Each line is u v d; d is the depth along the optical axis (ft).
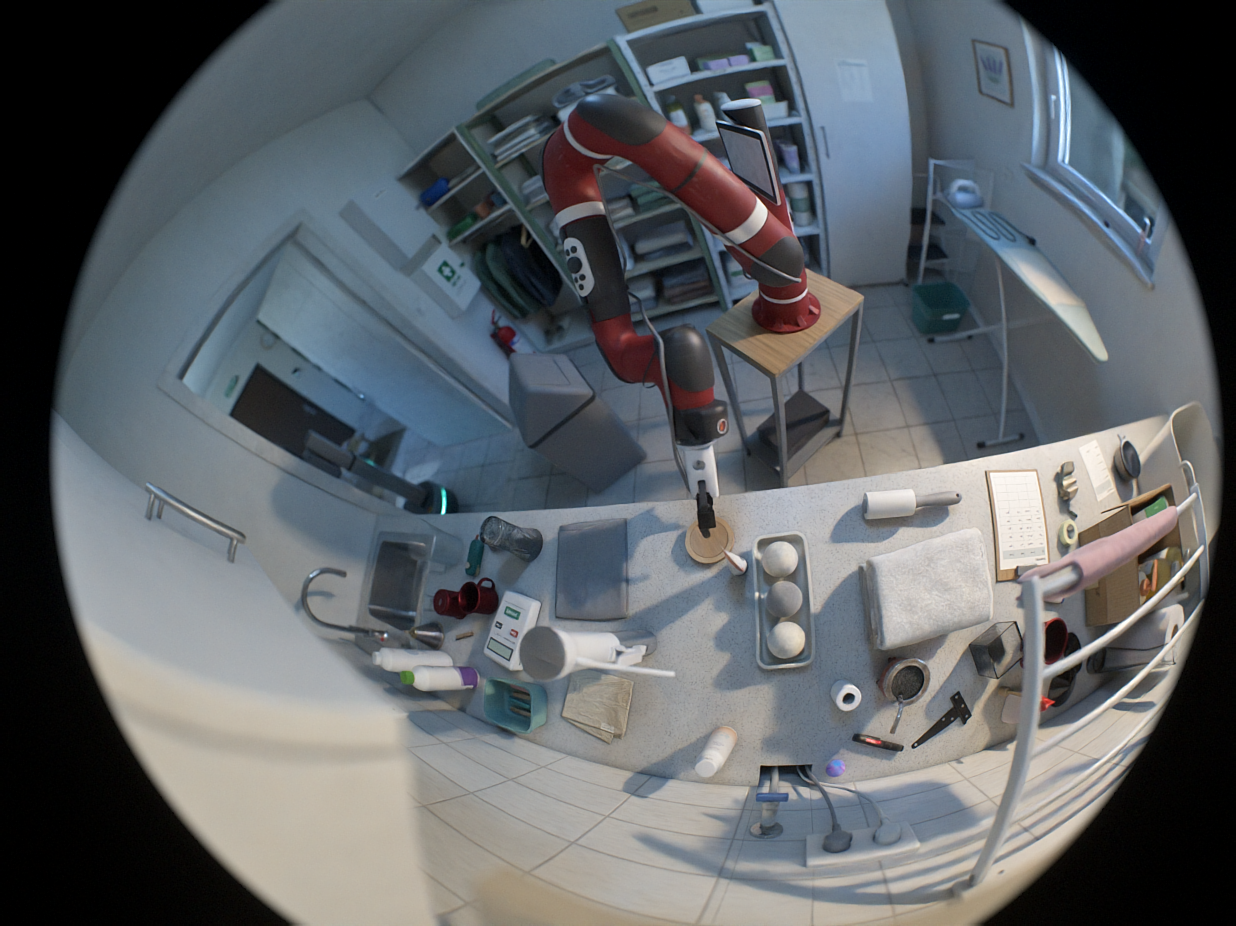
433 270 5.118
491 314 7.177
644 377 1.820
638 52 3.127
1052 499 1.181
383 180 3.644
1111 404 1.295
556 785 1.362
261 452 2.578
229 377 7.582
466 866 0.484
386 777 0.203
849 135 3.118
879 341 5.359
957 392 4.277
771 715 1.571
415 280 5.078
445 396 7.009
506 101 3.500
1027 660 0.383
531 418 4.413
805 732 1.430
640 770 1.654
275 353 9.944
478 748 1.652
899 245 4.709
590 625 2.310
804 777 1.287
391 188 3.851
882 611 1.339
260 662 0.189
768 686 1.671
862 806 0.829
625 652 1.521
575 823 0.979
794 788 1.231
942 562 1.278
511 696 2.211
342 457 5.394
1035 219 1.734
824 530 1.970
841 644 1.609
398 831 0.165
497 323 6.860
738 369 6.402
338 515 3.631
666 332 1.657
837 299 2.748
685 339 1.604
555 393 4.338
